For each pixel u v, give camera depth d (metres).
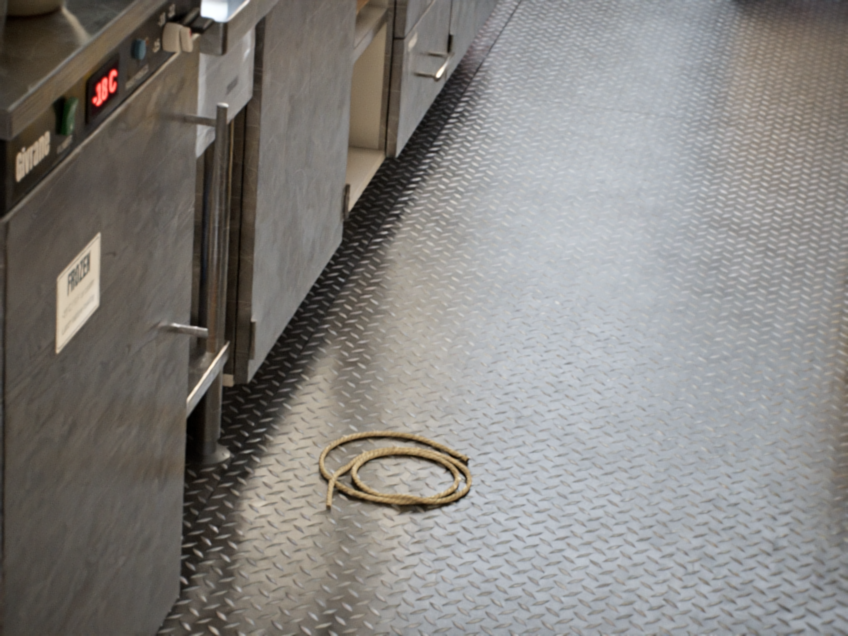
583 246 4.313
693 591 3.211
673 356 3.902
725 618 3.153
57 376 2.266
